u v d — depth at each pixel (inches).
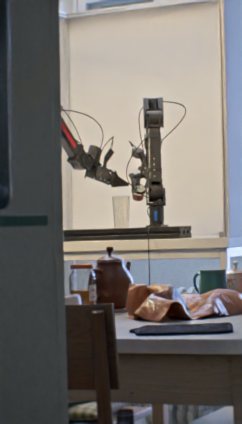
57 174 39.69
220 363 99.26
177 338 99.06
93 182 227.40
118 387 89.42
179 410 228.80
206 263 234.79
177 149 219.86
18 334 36.77
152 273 239.56
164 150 221.00
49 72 39.21
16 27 37.17
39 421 37.84
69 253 185.47
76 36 229.27
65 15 229.02
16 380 36.54
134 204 223.60
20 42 37.39
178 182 219.73
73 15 228.91
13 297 36.55
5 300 36.08
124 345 100.80
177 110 219.91
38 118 38.42
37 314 37.98
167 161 220.72
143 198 222.79
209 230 216.99
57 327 39.37
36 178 38.19
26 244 37.44
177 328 105.42
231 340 96.83
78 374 89.57
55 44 39.78
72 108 229.52
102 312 88.04
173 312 118.68
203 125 217.64
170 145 220.48
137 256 180.36
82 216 228.39
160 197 181.56
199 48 218.08
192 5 218.74
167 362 101.24
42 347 38.22
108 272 131.48
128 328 110.37
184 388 100.58
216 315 122.23
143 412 150.64
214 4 216.84
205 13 217.60
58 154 39.80
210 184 216.97
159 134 184.57
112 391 103.37
